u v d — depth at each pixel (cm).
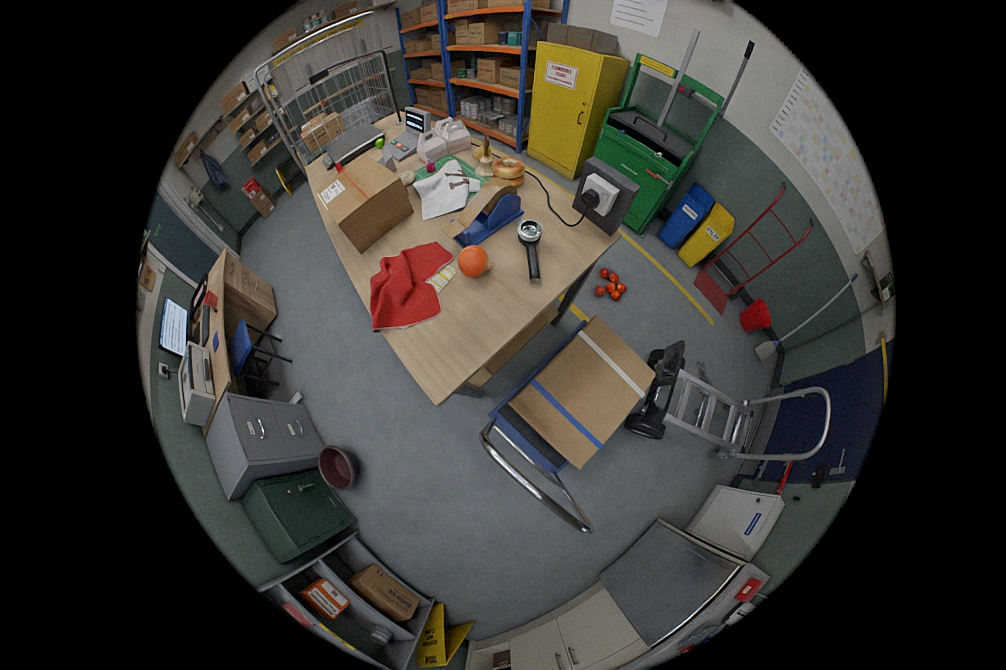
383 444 115.4
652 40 67.7
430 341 54.0
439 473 112.1
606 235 67.9
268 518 36.9
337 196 52.8
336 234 65.5
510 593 77.9
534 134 186.1
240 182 127.4
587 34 76.6
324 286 151.4
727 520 67.2
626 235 178.5
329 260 160.4
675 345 106.5
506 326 56.1
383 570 70.6
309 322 139.9
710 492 102.5
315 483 86.7
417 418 123.4
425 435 120.0
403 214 65.7
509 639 46.8
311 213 183.0
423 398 128.0
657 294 159.7
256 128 98.0
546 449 105.9
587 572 85.3
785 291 114.5
